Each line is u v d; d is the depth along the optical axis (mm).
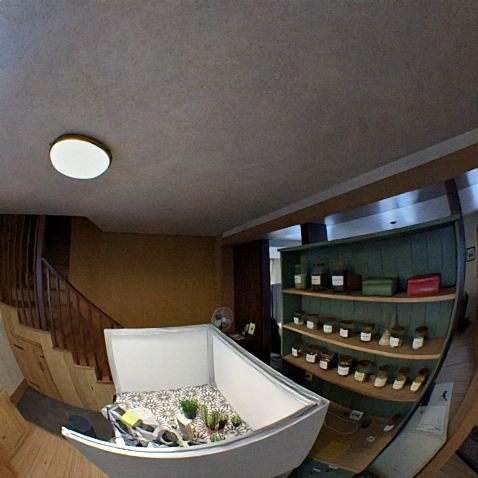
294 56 327
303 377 1172
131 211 1639
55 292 1963
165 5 155
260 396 748
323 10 139
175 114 554
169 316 2753
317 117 557
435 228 490
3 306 949
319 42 261
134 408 859
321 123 585
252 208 1687
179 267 2954
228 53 335
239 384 952
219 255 3045
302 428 349
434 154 489
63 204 1271
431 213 1674
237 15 215
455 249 392
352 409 683
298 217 1486
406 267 662
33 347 1071
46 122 403
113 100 437
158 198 1355
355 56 265
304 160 863
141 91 430
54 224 3032
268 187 1216
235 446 270
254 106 532
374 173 875
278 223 1725
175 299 2841
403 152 642
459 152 291
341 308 1005
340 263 930
